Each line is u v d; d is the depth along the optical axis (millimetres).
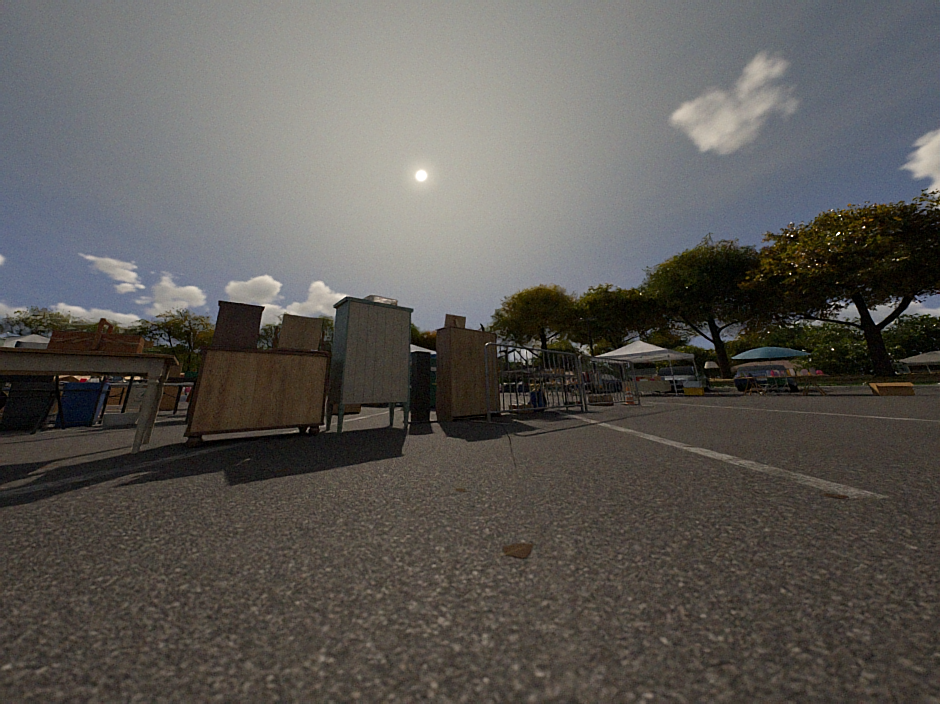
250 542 652
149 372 1823
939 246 15962
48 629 416
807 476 1052
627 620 413
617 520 728
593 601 451
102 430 2992
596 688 320
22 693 326
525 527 700
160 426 3294
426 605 449
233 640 392
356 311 2781
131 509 858
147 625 420
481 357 3713
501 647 373
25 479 1203
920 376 17282
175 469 1323
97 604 465
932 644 366
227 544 646
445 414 3285
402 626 410
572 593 470
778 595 457
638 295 31730
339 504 867
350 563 565
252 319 2238
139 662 362
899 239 16827
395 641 385
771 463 1237
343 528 712
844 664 342
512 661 354
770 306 23335
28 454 1753
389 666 350
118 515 816
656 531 668
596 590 476
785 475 1068
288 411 2235
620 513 768
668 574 513
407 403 2906
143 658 367
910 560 541
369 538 661
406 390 2934
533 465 1277
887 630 388
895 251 15421
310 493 969
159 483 1113
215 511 832
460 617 424
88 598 479
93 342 1705
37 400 3342
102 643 391
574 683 326
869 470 1111
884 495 859
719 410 4089
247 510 835
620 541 627
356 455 1552
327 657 364
